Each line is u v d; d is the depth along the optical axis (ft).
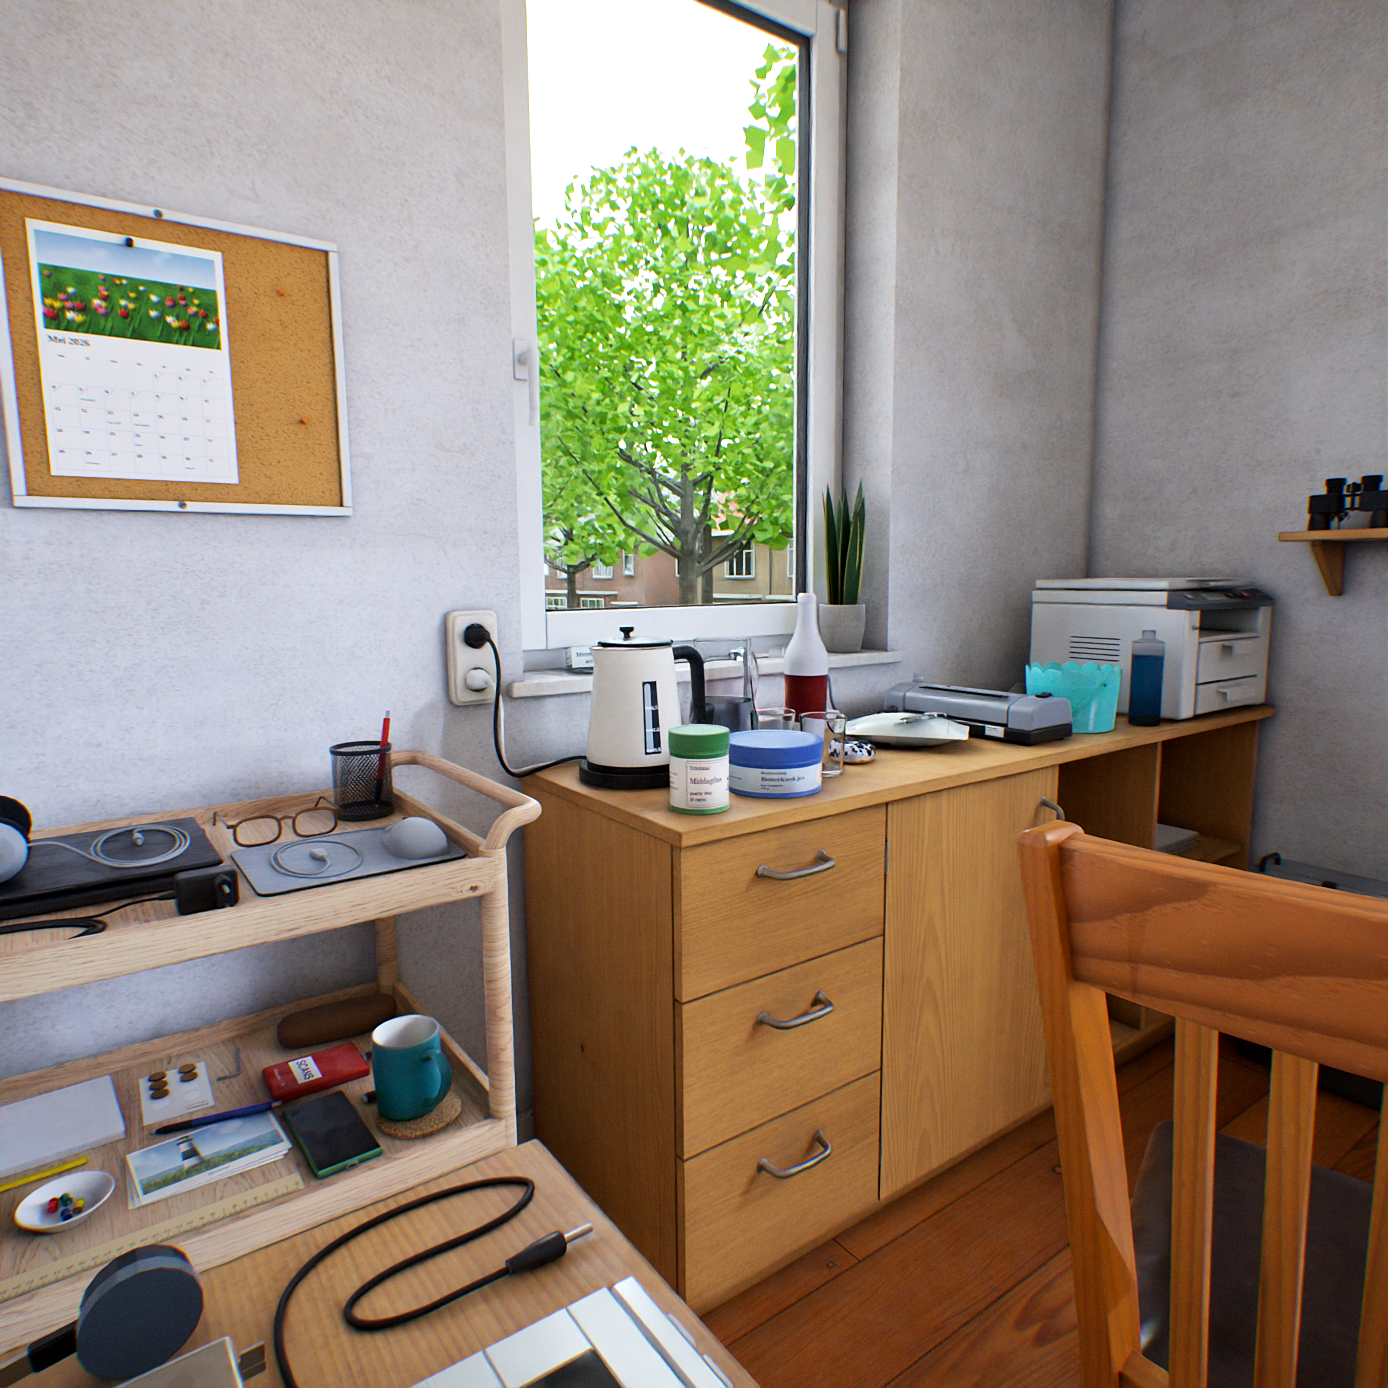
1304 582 6.796
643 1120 4.224
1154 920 1.750
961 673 7.281
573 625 5.662
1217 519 7.256
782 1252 4.406
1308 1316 2.340
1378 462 6.361
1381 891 6.115
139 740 3.981
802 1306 4.412
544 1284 1.276
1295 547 6.824
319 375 4.223
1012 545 7.499
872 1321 4.320
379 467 4.459
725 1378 1.017
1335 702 6.698
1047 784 5.328
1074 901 1.870
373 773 4.060
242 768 4.236
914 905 4.723
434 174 4.469
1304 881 6.323
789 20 6.160
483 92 4.568
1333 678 6.696
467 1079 3.797
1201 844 7.169
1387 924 1.477
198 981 4.220
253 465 4.100
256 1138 3.416
